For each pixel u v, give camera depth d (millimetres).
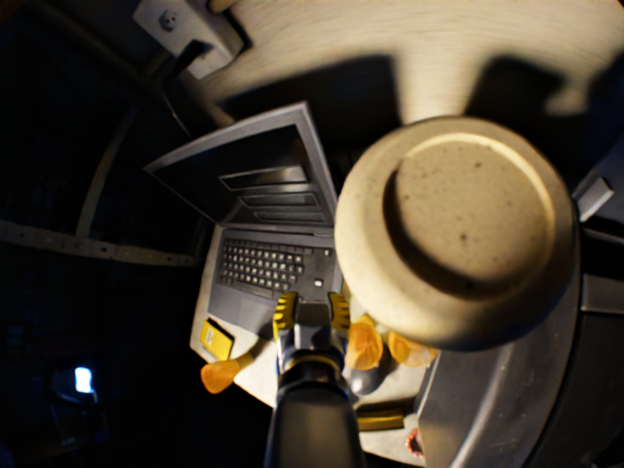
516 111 152
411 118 249
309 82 231
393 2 101
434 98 199
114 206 1031
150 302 1109
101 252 252
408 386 225
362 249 65
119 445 679
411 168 65
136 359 1358
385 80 199
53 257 749
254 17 140
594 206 56
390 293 58
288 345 114
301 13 133
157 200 482
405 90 204
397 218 64
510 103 148
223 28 142
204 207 338
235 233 412
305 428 58
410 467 284
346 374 267
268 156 174
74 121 328
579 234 68
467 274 50
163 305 1208
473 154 55
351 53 173
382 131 298
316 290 304
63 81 167
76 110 280
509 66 107
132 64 182
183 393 1379
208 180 242
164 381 1460
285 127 138
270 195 238
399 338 214
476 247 50
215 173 222
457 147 58
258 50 186
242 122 142
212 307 396
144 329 1062
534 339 73
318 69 206
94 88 222
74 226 240
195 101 294
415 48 143
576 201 73
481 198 52
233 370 279
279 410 66
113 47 144
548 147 166
